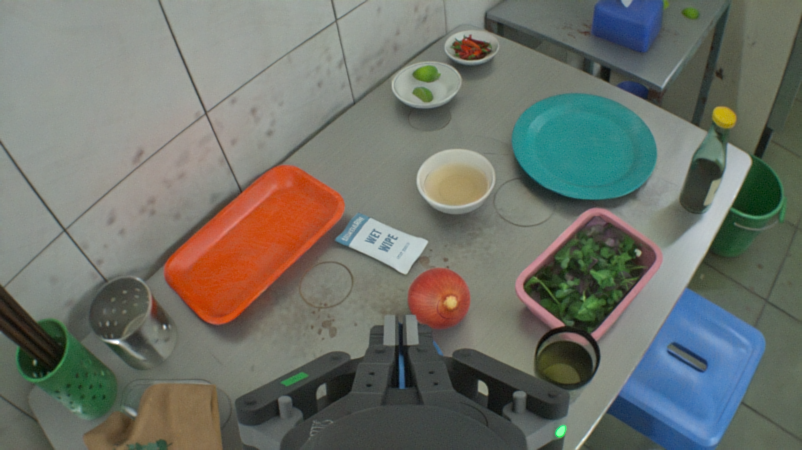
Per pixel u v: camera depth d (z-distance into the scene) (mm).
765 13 1269
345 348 701
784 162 1617
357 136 921
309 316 734
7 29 502
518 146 846
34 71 553
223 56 758
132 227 773
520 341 680
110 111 661
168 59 692
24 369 591
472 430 158
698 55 1524
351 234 796
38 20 527
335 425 162
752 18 1310
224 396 675
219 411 663
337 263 779
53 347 620
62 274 708
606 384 631
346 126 938
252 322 736
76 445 643
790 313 1309
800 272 1376
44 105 583
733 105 1539
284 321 733
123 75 652
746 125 1545
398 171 866
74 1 551
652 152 811
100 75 626
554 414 206
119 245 768
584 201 794
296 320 732
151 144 735
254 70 812
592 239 694
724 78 1505
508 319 700
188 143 785
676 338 877
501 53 1012
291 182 865
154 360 696
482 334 692
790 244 1438
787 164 1611
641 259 706
